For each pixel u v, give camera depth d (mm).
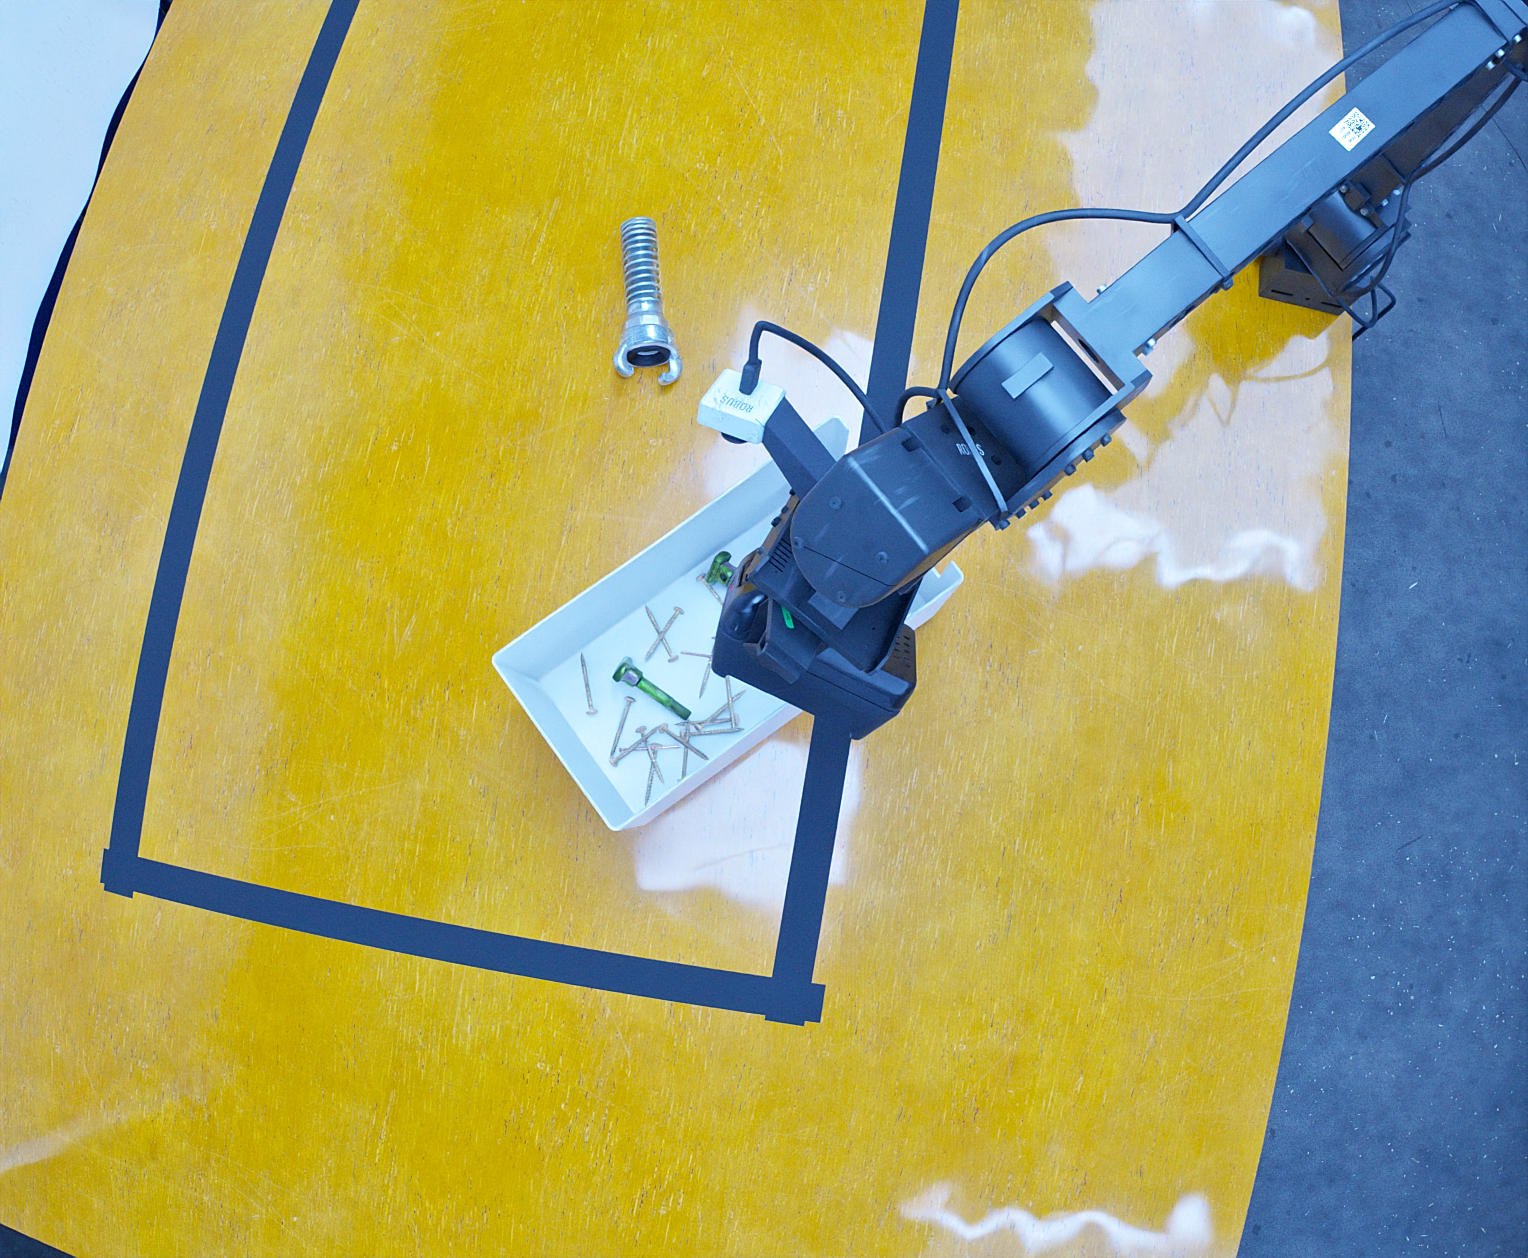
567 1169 958
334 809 996
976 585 1019
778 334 629
